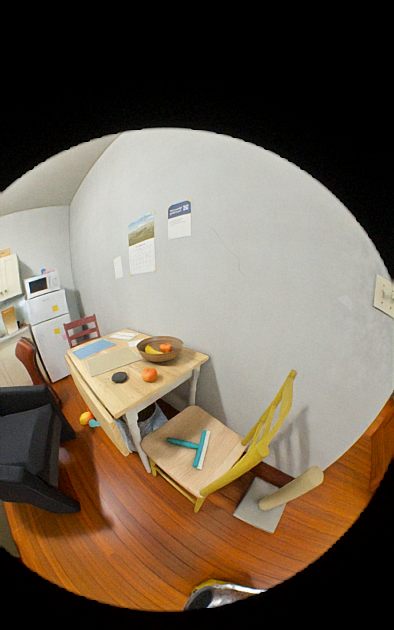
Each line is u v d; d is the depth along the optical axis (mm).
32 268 1396
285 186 146
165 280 764
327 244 187
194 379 818
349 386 295
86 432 1205
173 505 706
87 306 1852
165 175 371
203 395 930
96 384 593
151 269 793
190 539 502
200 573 297
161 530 563
